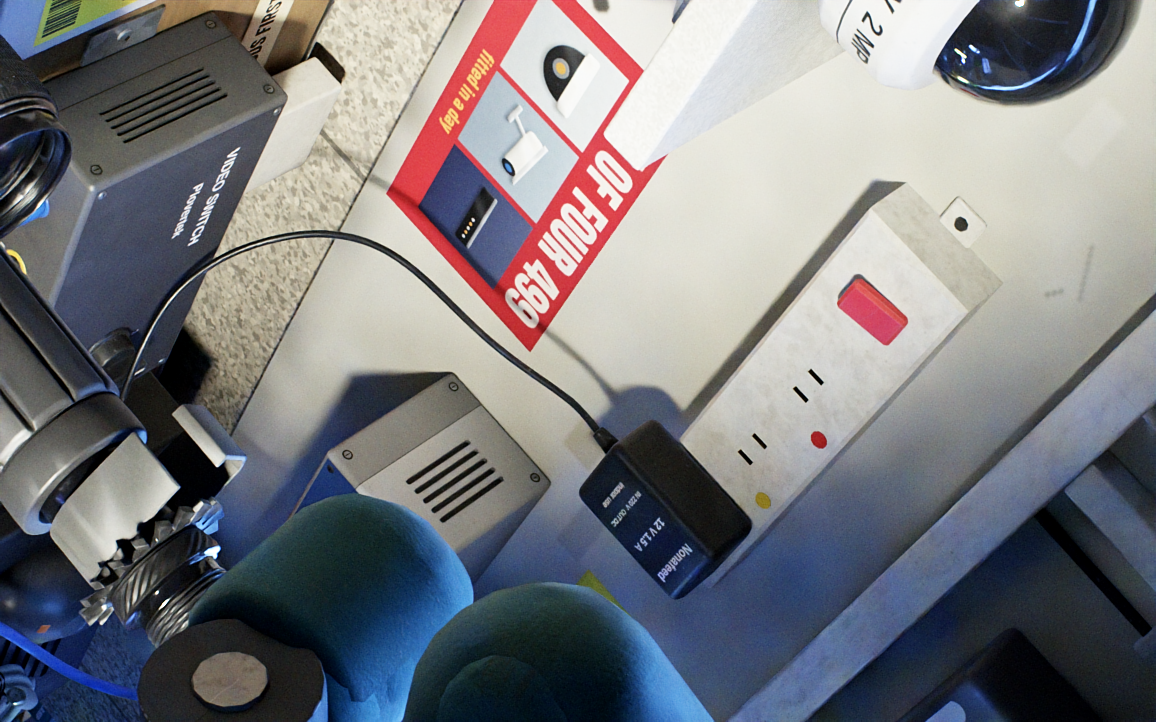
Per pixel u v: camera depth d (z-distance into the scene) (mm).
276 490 1152
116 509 300
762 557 928
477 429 995
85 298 859
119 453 300
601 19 854
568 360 955
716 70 639
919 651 891
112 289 874
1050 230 758
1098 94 720
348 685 175
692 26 628
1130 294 747
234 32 900
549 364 964
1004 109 748
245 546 1198
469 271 972
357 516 185
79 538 302
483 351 990
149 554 300
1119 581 805
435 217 971
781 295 856
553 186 913
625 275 908
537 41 882
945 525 830
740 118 830
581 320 938
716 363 896
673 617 984
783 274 850
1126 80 710
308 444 1114
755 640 954
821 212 824
